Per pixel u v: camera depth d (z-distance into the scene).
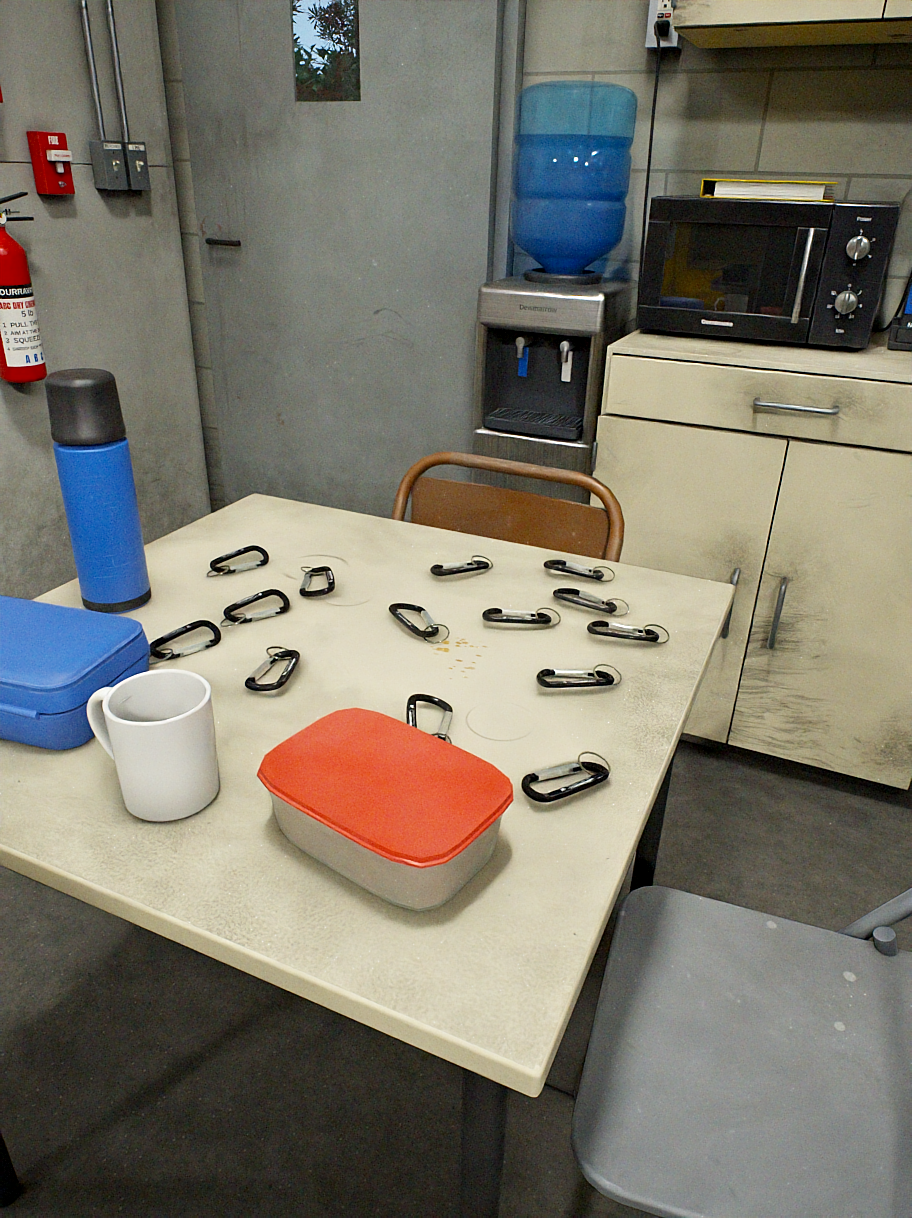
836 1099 0.786
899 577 1.653
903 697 1.744
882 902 1.618
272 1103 1.241
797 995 0.886
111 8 2.242
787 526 1.702
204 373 2.870
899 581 1.656
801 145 1.925
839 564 1.690
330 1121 1.220
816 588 1.728
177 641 0.935
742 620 1.820
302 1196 1.130
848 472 1.615
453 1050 0.518
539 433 2.045
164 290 2.652
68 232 2.297
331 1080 1.275
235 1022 1.358
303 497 2.785
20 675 0.728
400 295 2.364
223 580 1.077
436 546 1.192
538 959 0.567
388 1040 1.336
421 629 0.973
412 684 0.868
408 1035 0.530
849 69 1.835
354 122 2.224
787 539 1.713
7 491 2.293
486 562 1.116
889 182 1.885
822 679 1.800
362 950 0.570
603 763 0.758
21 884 1.607
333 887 0.619
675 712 0.834
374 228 2.317
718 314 1.772
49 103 2.168
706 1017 0.860
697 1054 0.823
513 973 0.556
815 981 0.902
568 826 0.683
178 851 0.648
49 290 2.281
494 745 0.778
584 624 0.994
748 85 1.921
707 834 1.775
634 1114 0.769
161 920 0.596
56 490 2.438
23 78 2.091
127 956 1.466
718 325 1.780
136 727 0.630
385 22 2.094
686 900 0.999
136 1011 1.371
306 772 0.639
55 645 0.771
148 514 2.792
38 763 0.739
